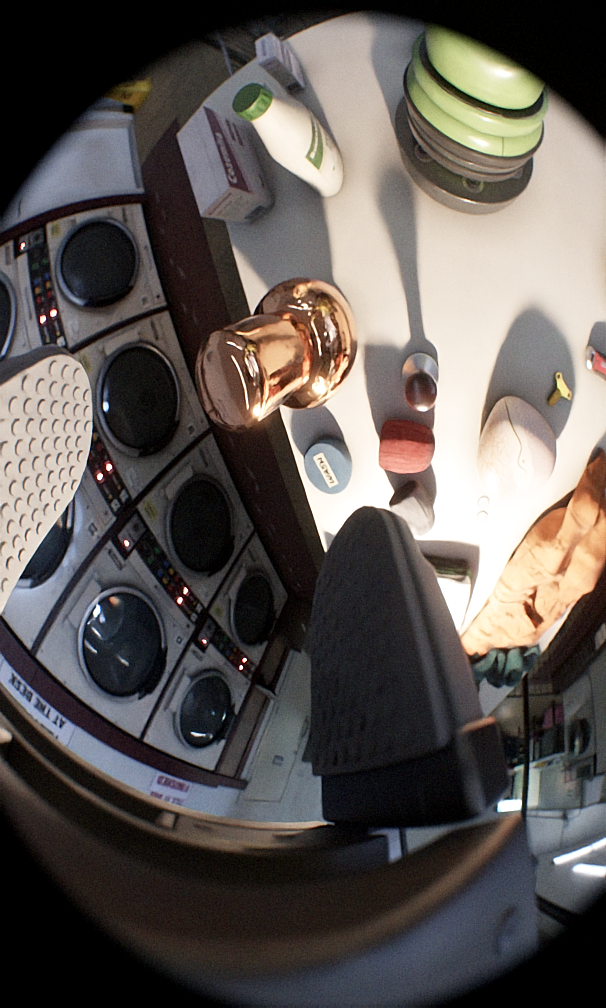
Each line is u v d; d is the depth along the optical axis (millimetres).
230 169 139
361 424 404
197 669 1464
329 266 271
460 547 468
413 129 85
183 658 1370
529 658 576
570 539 274
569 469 279
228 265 967
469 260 201
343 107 104
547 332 200
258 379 152
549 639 513
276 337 165
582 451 251
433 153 98
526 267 167
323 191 188
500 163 64
